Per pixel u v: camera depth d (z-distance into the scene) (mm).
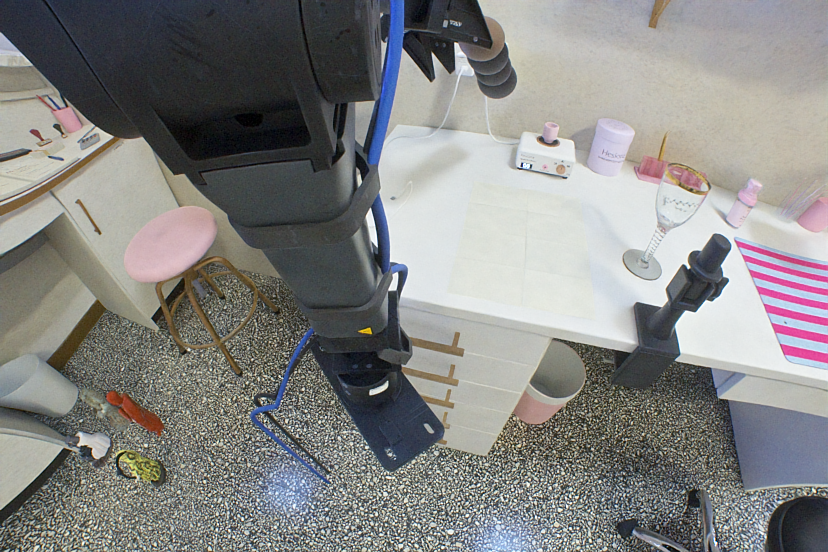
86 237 928
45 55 58
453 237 564
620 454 1011
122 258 1099
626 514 881
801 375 372
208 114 85
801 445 733
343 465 1023
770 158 604
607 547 823
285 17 61
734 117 579
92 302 1349
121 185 1024
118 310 1354
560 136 772
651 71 588
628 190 666
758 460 848
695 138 654
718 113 589
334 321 247
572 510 911
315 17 62
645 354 416
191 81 70
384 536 886
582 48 608
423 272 514
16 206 688
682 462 964
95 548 783
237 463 1011
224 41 63
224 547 831
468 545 865
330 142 97
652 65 578
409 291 490
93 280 1190
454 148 767
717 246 301
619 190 664
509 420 1113
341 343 297
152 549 794
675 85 588
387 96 141
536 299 478
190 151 95
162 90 70
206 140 100
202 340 1324
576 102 700
